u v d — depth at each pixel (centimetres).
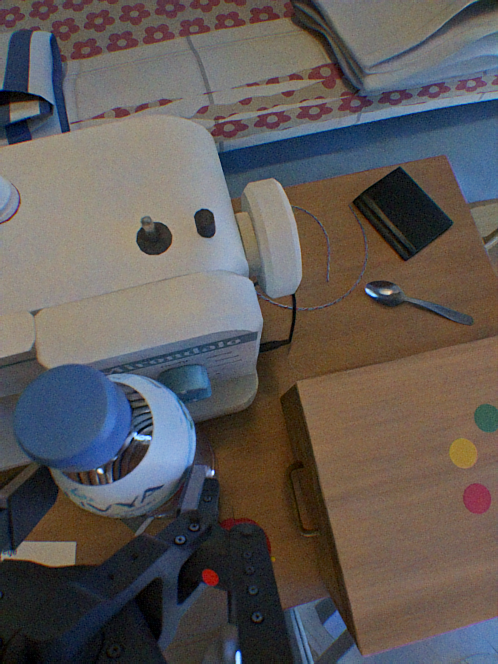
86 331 19.4
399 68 62.7
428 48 63.0
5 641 9.2
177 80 66.6
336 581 32.9
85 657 9.0
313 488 35.1
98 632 9.6
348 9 66.3
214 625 41.7
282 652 9.3
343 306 50.1
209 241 20.8
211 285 20.2
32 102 56.5
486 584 29.5
